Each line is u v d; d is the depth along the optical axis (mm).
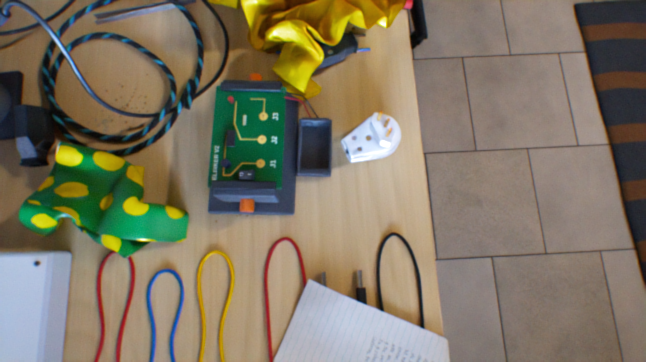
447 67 1312
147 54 431
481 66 1313
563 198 1207
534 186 1218
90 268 383
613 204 1203
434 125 1264
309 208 397
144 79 431
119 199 352
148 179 404
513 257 1166
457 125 1264
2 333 333
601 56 1306
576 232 1183
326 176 399
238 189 351
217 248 388
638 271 1156
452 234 1182
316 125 407
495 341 1111
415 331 366
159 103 424
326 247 388
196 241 389
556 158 1237
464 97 1286
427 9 1364
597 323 1122
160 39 442
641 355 1101
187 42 441
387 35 443
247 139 364
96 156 372
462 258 1167
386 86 428
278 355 362
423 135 1256
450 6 1367
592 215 1195
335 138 414
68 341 368
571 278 1151
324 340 361
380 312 366
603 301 1136
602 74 1290
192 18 439
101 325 368
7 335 333
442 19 1355
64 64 435
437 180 1221
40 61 436
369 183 403
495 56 1322
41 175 405
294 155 399
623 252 1169
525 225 1188
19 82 419
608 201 1205
